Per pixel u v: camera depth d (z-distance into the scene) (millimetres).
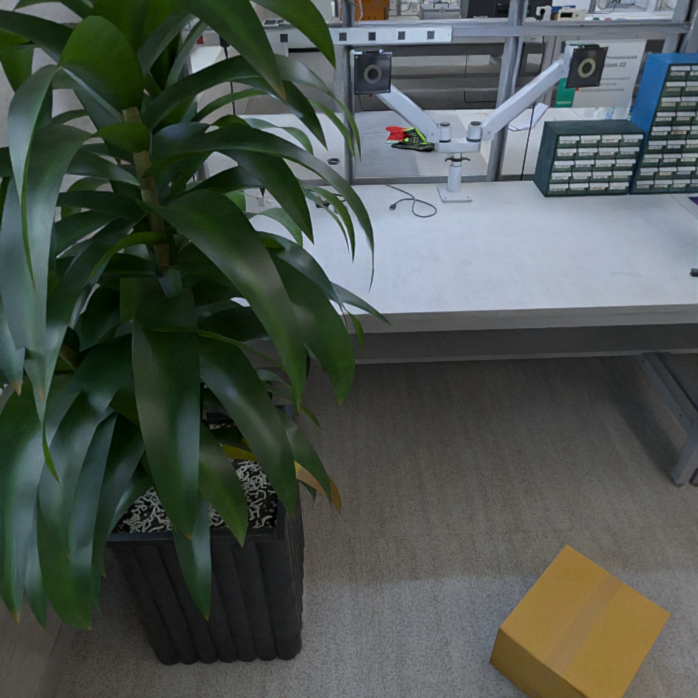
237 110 5212
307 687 1624
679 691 1605
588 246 1899
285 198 929
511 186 2292
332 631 1746
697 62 1938
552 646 1504
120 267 949
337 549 1964
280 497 910
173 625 1523
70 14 1859
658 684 1620
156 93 1071
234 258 719
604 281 1729
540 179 2239
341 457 2284
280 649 1628
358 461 2267
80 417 850
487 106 5977
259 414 916
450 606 1803
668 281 1725
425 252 1881
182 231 708
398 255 1867
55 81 1163
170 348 846
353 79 1981
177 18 822
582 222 2037
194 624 1524
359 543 1982
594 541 1977
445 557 1936
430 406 2505
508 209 2127
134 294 992
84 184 1252
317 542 1986
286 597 1476
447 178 2389
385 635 1735
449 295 1679
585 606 1588
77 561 899
